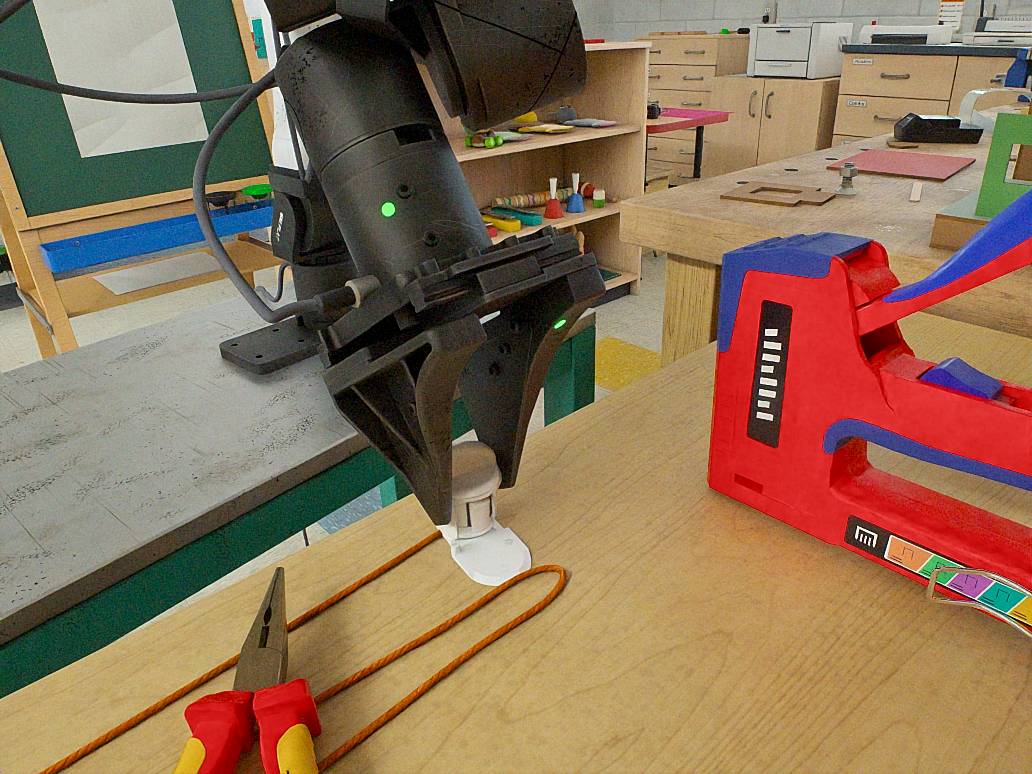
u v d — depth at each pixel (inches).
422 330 11.58
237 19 70.17
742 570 12.64
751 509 14.22
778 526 13.71
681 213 30.28
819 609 11.72
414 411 11.62
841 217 28.64
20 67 59.11
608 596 12.20
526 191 107.46
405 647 11.17
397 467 12.83
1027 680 10.21
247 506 16.73
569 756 9.50
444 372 10.24
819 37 128.48
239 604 12.28
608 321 99.88
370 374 11.06
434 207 10.85
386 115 10.73
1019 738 9.37
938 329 22.05
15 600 13.37
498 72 11.05
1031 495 14.23
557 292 11.20
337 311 23.97
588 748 9.60
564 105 106.64
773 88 136.82
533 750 9.60
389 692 10.54
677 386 19.15
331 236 22.23
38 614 13.53
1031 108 31.04
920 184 33.71
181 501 16.21
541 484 15.27
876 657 10.76
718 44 149.12
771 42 135.07
